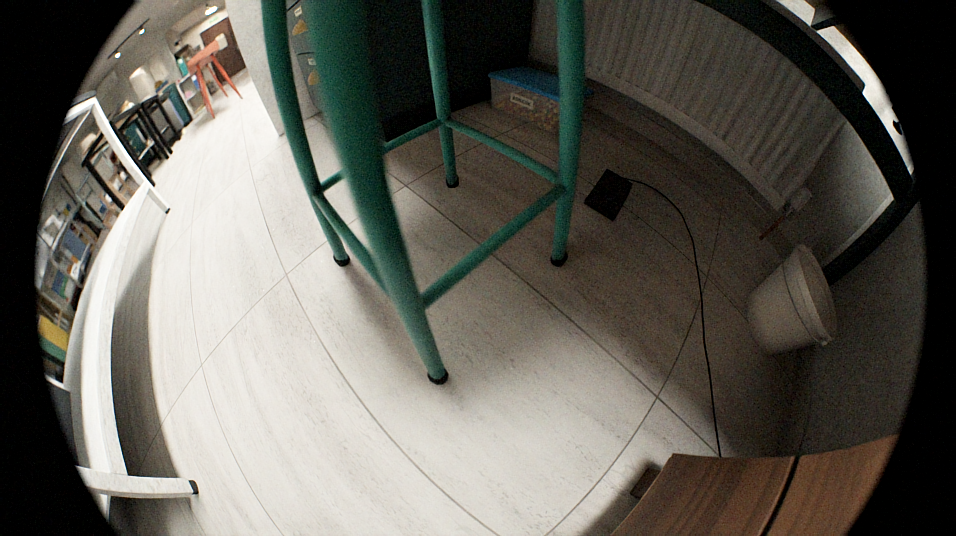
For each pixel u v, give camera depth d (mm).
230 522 154
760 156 345
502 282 403
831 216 228
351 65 61
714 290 402
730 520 65
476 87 653
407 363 340
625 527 157
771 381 293
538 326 370
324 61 55
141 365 247
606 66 529
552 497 252
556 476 267
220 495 179
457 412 311
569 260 425
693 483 136
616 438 288
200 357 305
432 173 525
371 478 259
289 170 562
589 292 397
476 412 312
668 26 304
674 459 191
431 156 556
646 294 396
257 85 464
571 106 177
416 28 379
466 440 293
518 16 494
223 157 684
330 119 75
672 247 448
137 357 253
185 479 147
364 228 120
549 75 598
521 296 392
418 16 354
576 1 94
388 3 287
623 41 429
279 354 332
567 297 392
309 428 283
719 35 219
